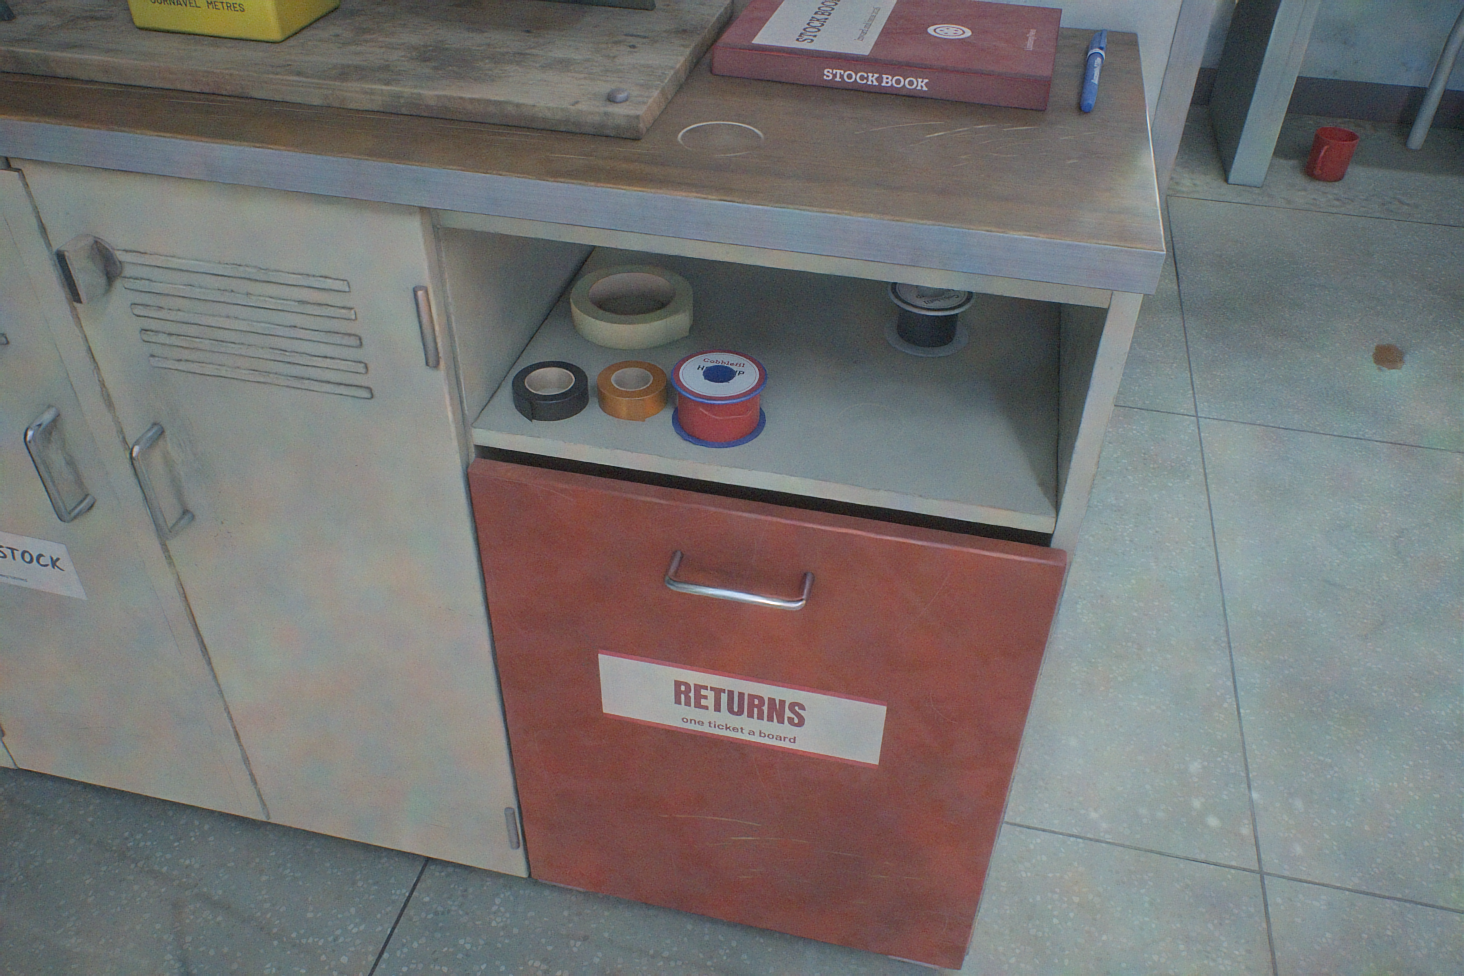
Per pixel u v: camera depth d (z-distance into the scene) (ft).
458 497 2.945
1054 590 2.699
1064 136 2.497
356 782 3.854
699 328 3.270
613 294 3.377
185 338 2.813
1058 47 2.949
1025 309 3.384
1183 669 5.116
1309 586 5.544
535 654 3.252
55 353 2.952
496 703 3.428
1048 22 2.895
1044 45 2.758
